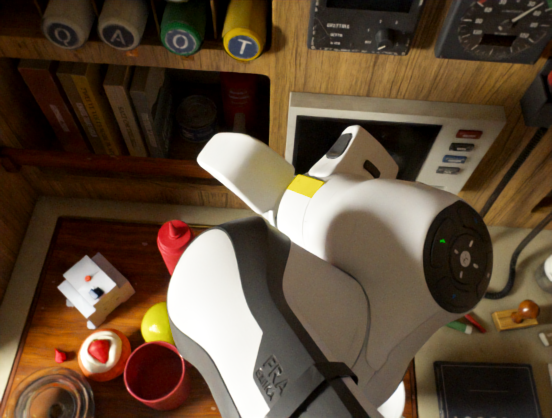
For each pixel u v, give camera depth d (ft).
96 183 2.820
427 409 2.460
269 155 1.525
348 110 2.021
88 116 2.499
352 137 1.459
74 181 2.822
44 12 1.867
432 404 2.473
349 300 1.070
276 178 1.546
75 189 2.885
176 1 1.650
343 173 1.382
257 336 0.823
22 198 2.809
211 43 1.905
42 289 2.693
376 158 1.494
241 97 2.765
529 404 2.437
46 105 2.422
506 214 2.843
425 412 2.453
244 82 2.680
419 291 0.994
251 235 0.991
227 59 1.928
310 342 0.783
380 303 1.077
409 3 1.587
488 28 1.655
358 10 1.624
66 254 2.797
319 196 1.312
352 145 1.442
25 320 2.608
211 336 0.898
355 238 1.125
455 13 1.615
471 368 2.513
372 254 1.077
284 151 2.436
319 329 0.999
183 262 1.040
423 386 2.513
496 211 2.820
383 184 1.173
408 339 1.051
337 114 2.042
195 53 1.855
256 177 1.514
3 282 2.669
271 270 0.927
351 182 1.306
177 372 2.493
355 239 1.125
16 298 2.664
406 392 2.496
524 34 1.667
